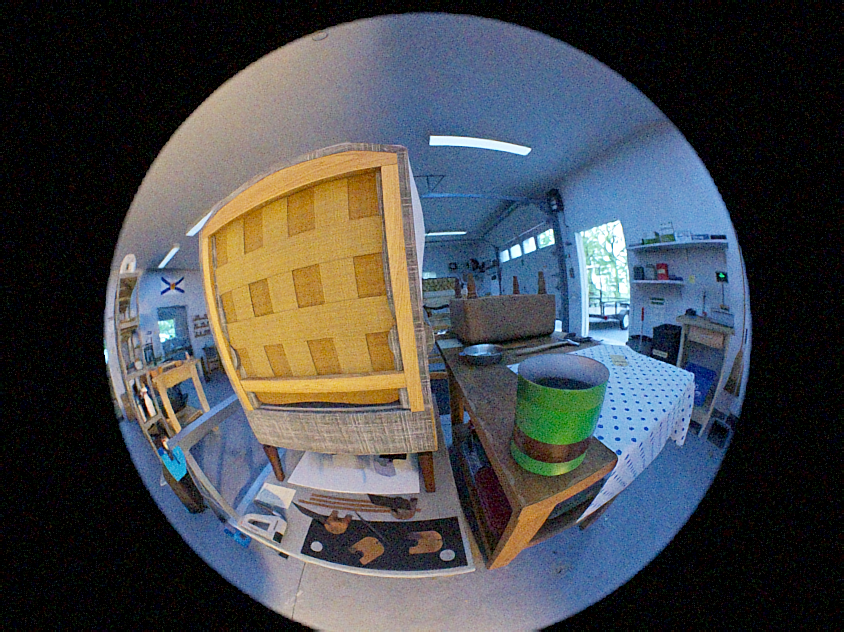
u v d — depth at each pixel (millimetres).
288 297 432
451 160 1994
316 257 408
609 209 1472
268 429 520
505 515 420
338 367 509
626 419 221
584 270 2385
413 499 511
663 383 247
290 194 344
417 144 1619
